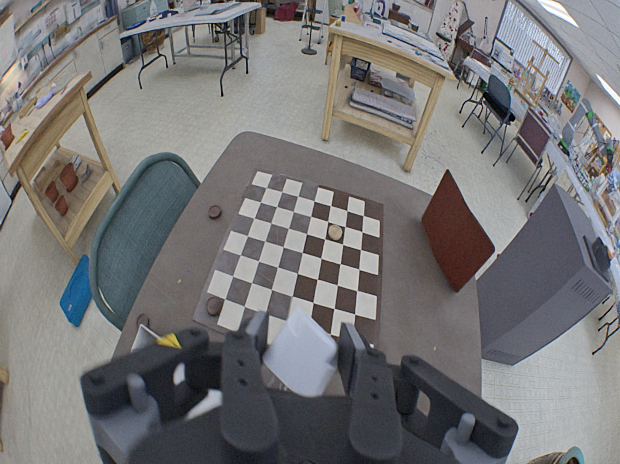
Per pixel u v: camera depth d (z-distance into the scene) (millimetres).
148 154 1610
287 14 4204
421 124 1572
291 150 656
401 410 86
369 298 457
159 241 535
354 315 435
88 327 860
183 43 3206
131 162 1543
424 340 427
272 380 126
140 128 1791
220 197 535
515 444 847
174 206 579
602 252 441
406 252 531
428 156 2090
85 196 1008
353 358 103
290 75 2569
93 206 1056
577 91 2839
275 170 605
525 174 2525
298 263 475
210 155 1671
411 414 86
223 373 56
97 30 1760
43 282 843
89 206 1019
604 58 957
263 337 116
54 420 484
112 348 861
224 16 1540
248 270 450
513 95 2044
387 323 437
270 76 2502
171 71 2507
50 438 404
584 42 1330
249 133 676
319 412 58
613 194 954
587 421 789
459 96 3402
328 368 109
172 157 561
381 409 52
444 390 69
